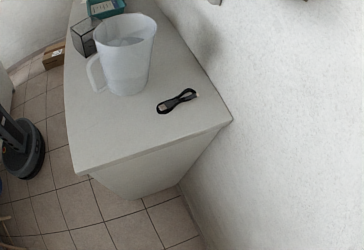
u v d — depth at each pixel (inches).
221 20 12.91
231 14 11.60
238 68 13.44
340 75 5.98
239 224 20.79
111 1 22.11
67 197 39.68
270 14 8.55
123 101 14.96
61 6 45.81
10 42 39.30
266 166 13.75
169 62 17.73
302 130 9.56
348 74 5.47
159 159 18.96
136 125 14.26
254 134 14.19
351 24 3.95
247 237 19.57
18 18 33.38
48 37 54.62
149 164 19.10
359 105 5.29
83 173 12.38
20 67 53.42
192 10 15.94
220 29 13.51
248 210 17.99
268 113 12.06
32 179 38.37
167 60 17.81
